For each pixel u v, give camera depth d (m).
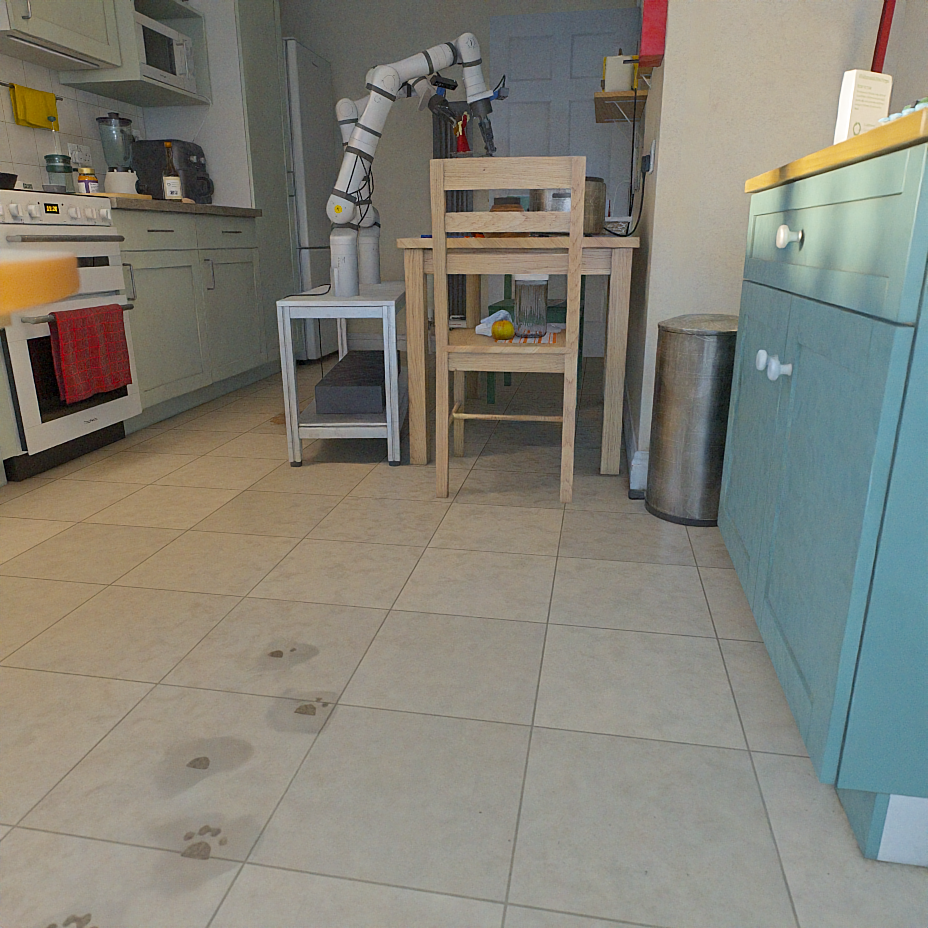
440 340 2.084
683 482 1.942
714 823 0.967
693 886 0.874
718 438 1.885
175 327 3.116
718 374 1.837
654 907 0.846
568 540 1.877
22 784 1.043
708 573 1.688
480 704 1.217
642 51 1.964
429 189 4.723
